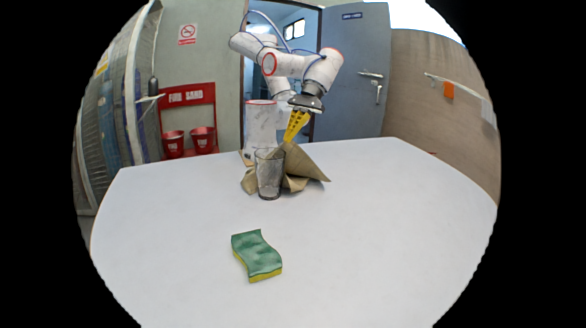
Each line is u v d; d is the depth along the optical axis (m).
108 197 0.419
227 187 0.555
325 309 0.243
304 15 3.060
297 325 0.217
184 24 1.272
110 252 0.248
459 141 1.183
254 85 5.295
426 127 1.535
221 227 0.405
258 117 0.640
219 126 1.946
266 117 0.645
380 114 1.580
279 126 0.707
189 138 1.857
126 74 0.817
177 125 1.740
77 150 0.710
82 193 0.864
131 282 0.212
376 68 1.465
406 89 1.660
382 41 1.299
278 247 0.368
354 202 0.519
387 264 0.320
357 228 0.424
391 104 1.907
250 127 0.666
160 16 1.045
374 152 0.899
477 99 0.832
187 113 1.735
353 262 0.333
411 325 0.169
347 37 1.601
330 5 1.714
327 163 0.746
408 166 0.773
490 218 0.351
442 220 0.425
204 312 0.217
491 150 0.771
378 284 0.279
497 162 0.669
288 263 0.333
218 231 0.393
